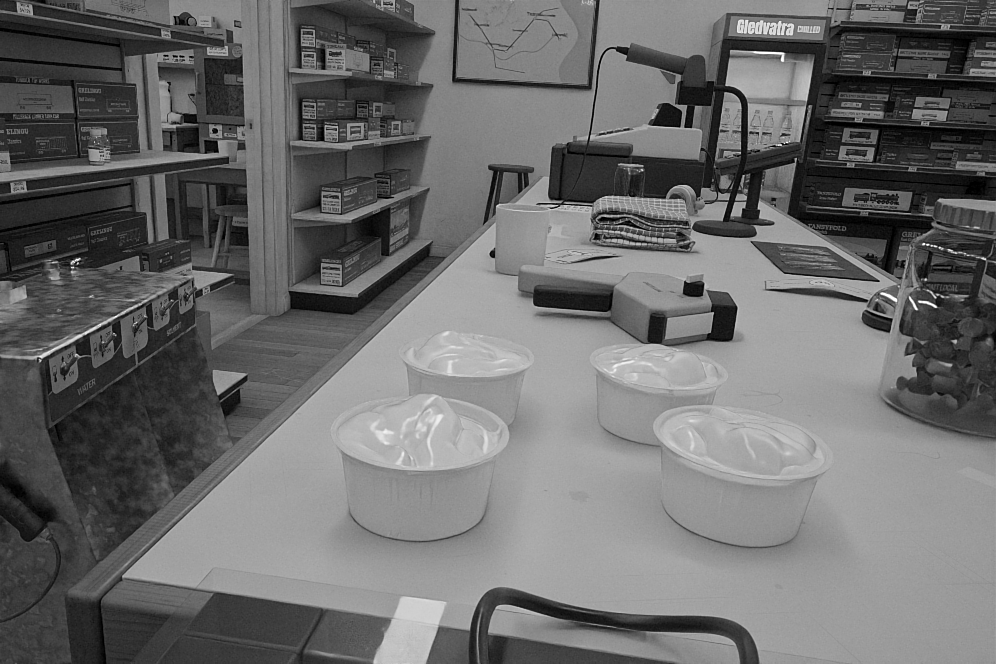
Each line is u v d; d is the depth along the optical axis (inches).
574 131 212.85
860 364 29.36
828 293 41.36
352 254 170.18
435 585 14.40
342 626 12.09
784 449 16.25
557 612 13.25
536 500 17.73
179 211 165.58
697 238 57.38
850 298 40.48
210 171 162.16
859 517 17.87
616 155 73.10
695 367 21.31
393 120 195.57
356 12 169.46
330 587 14.16
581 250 48.67
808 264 48.51
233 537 15.55
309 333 147.87
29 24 82.88
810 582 15.22
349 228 197.35
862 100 188.91
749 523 16.05
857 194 195.38
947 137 194.46
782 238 59.90
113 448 45.73
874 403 25.30
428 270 209.04
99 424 45.31
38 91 80.63
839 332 33.71
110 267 86.52
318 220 157.69
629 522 17.03
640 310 30.29
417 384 21.06
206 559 14.77
